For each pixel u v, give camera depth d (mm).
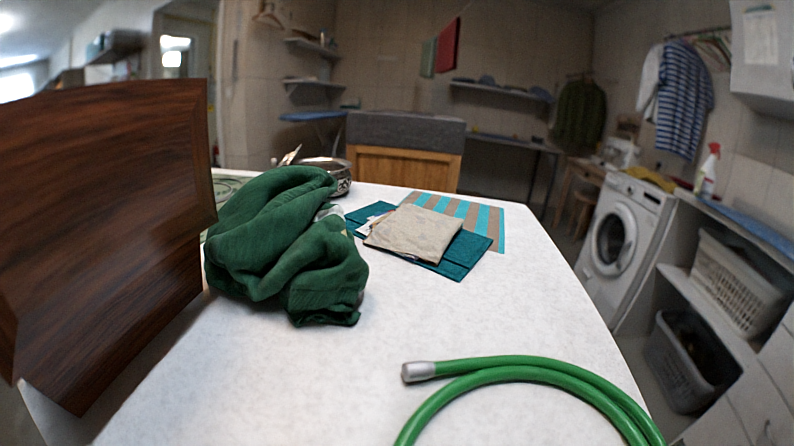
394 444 145
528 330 262
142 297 179
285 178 321
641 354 982
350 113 1472
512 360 212
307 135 2792
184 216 190
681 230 859
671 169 1287
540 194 3154
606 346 227
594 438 135
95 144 97
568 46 2385
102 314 131
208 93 3211
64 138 75
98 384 116
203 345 207
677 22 943
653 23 1213
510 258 405
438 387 201
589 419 153
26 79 1499
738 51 403
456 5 2482
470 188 3311
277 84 2046
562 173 2992
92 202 101
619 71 1859
